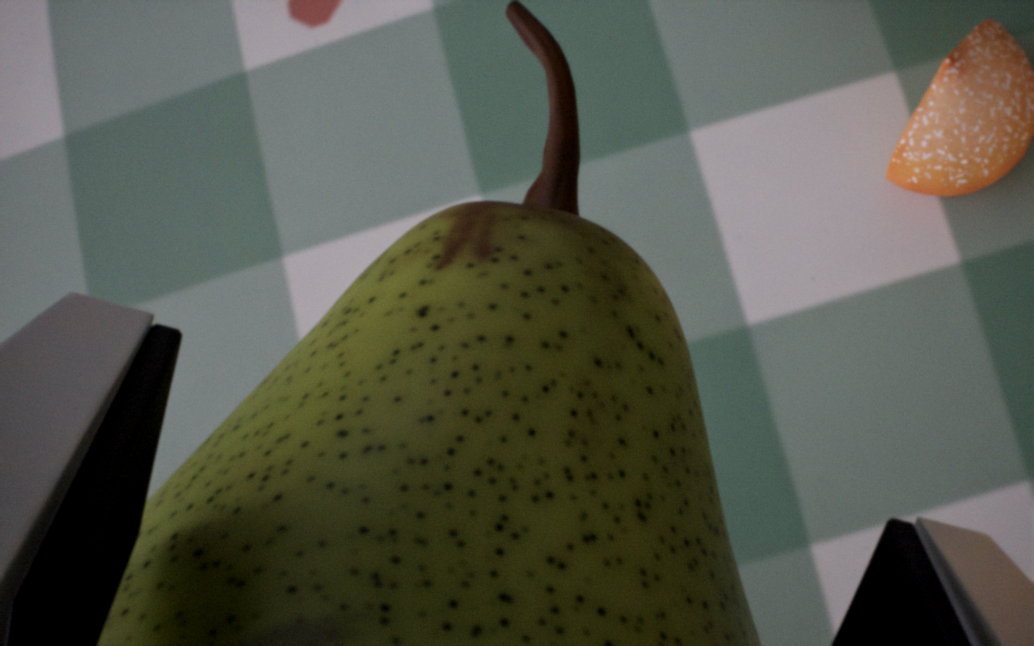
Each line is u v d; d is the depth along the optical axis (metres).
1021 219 0.414
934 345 0.412
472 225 0.113
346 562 0.091
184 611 0.091
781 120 0.434
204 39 0.476
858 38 0.434
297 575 0.091
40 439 0.072
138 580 0.096
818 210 0.426
